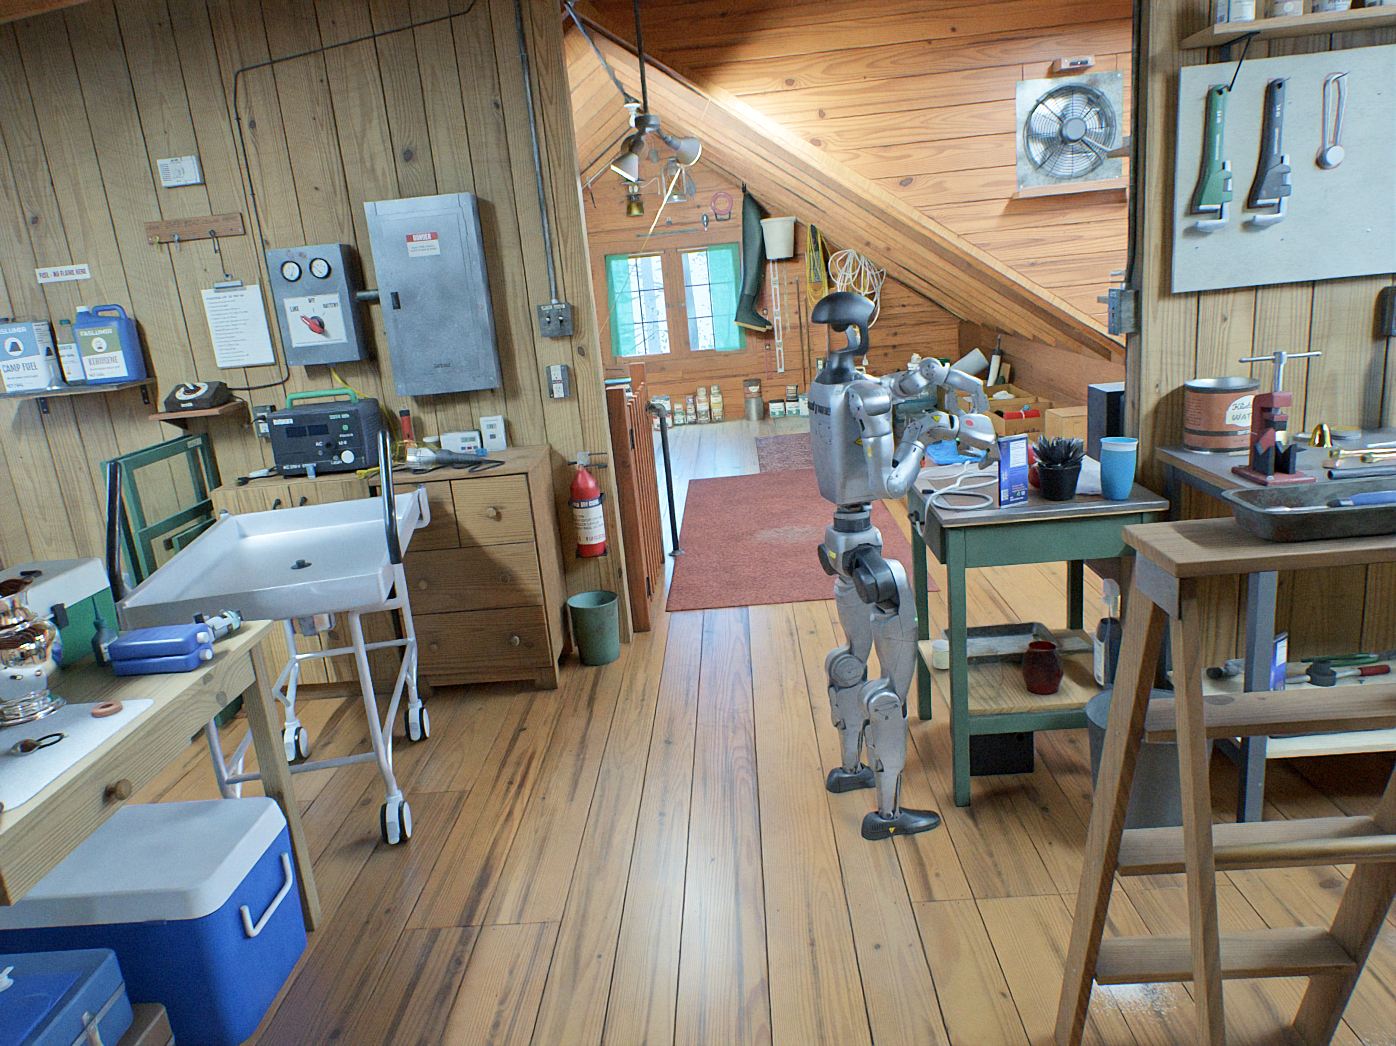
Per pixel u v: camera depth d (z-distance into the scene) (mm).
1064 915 2070
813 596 4116
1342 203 2253
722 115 5014
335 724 3350
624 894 2283
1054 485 2316
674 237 8631
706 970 2012
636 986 1986
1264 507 1146
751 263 8240
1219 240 2285
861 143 4334
